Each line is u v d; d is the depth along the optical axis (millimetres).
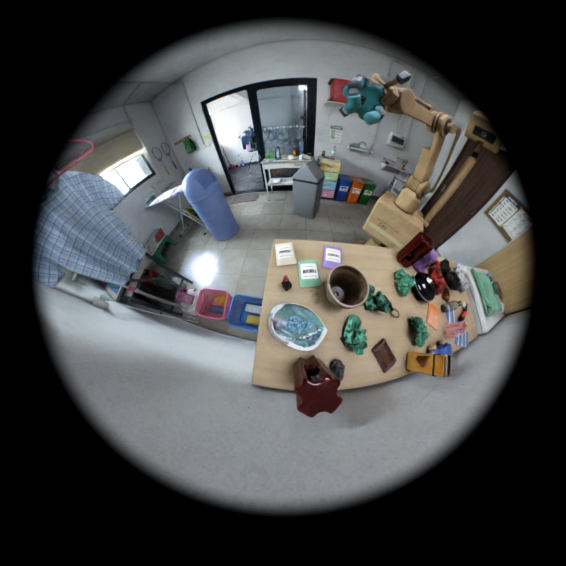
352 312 308
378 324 278
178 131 987
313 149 1545
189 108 683
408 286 278
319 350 267
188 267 1490
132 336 207
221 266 1451
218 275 1386
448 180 703
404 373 182
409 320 262
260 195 2324
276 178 2033
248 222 1854
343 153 1484
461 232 716
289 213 1895
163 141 988
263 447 56
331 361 247
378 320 284
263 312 330
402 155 1104
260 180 2840
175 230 2017
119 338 145
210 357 363
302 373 158
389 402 112
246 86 590
